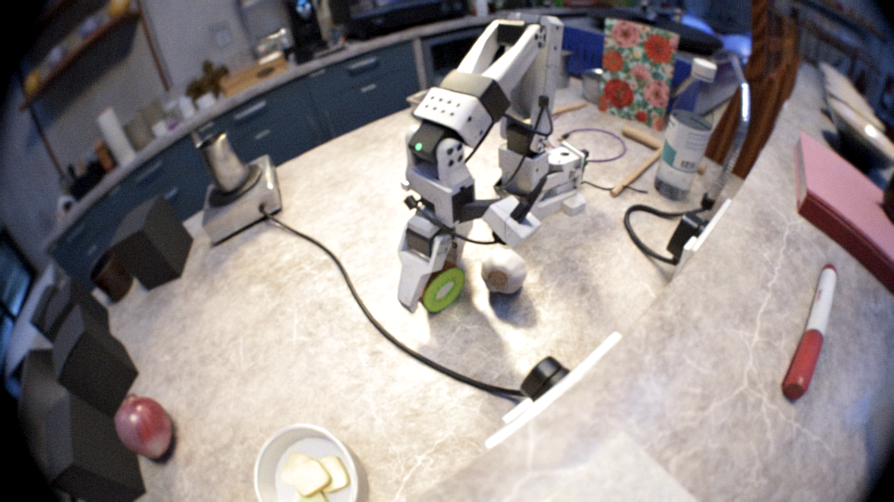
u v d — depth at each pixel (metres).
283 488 0.218
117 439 0.193
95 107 0.990
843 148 0.287
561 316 0.335
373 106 1.715
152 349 0.329
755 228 0.205
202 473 0.219
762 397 0.119
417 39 1.607
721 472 0.100
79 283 0.310
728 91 0.684
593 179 0.490
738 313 0.159
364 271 0.404
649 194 0.455
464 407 0.279
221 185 0.453
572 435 0.133
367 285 0.388
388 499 0.221
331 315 0.361
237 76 1.224
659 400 0.136
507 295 0.361
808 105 0.433
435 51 2.221
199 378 0.302
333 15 1.638
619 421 0.133
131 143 1.043
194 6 1.136
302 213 0.501
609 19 0.509
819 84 0.642
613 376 0.150
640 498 0.102
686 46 0.578
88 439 0.141
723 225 0.211
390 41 1.520
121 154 0.952
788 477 0.081
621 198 0.454
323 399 0.290
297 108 1.462
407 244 0.317
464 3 1.617
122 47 0.942
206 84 1.292
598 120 0.629
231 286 0.405
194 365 0.315
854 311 0.128
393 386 0.298
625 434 0.125
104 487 0.128
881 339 0.099
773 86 0.329
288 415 0.277
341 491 0.221
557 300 0.349
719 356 0.144
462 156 0.255
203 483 0.211
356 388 0.298
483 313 0.348
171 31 1.129
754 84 0.328
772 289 0.164
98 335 0.248
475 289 0.370
